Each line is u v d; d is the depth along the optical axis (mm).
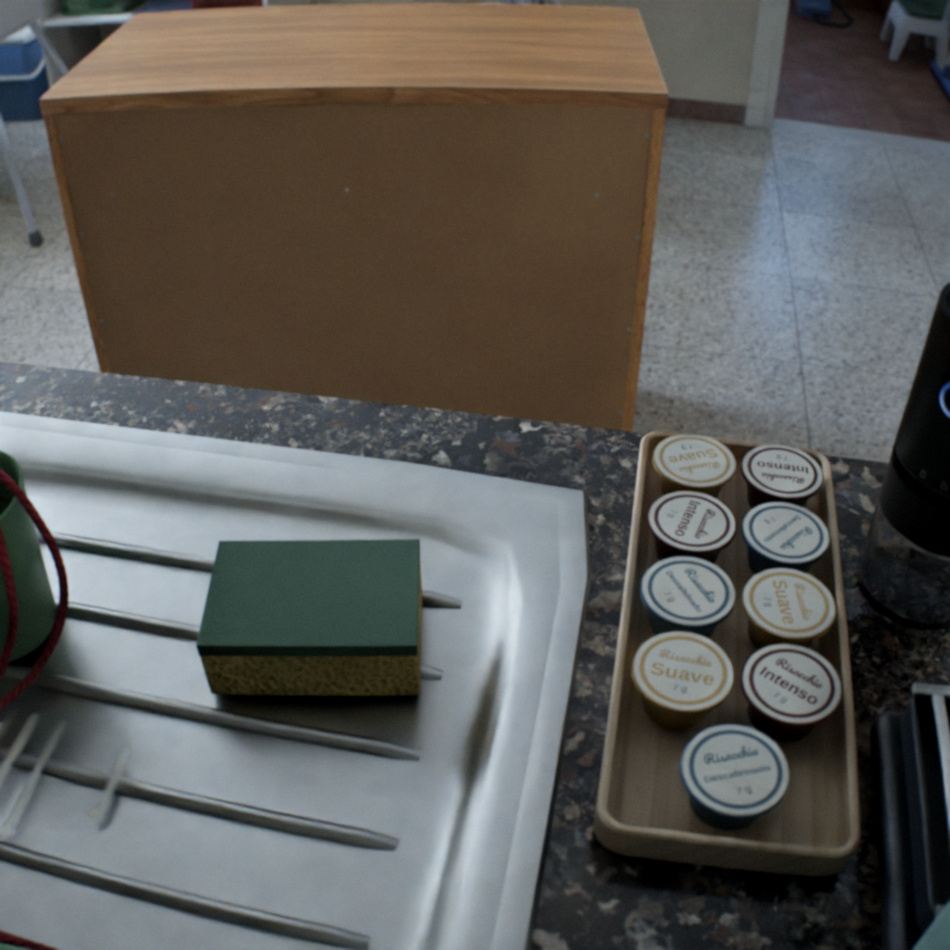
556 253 1520
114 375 644
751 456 535
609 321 1591
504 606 496
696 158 3140
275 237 1523
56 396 627
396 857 396
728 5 3141
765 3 3098
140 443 585
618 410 1698
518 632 477
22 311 2445
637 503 517
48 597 473
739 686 448
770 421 2089
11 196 2991
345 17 1642
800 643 448
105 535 540
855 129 3401
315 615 445
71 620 492
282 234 1519
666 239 2704
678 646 436
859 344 2319
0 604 439
